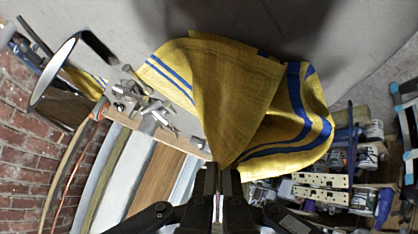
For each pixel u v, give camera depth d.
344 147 1.494
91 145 0.919
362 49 0.064
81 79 0.133
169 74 0.175
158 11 0.099
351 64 0.076
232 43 0.102
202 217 0.072
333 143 1.306
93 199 0.683
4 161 0.352
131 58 0.173
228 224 0.068
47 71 0.161
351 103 1.259
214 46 0.097
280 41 0.088
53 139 0.622
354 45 0.065
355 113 1.277
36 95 0.146
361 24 0.053
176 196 0.835
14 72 0.338
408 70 0.639
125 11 0.106
